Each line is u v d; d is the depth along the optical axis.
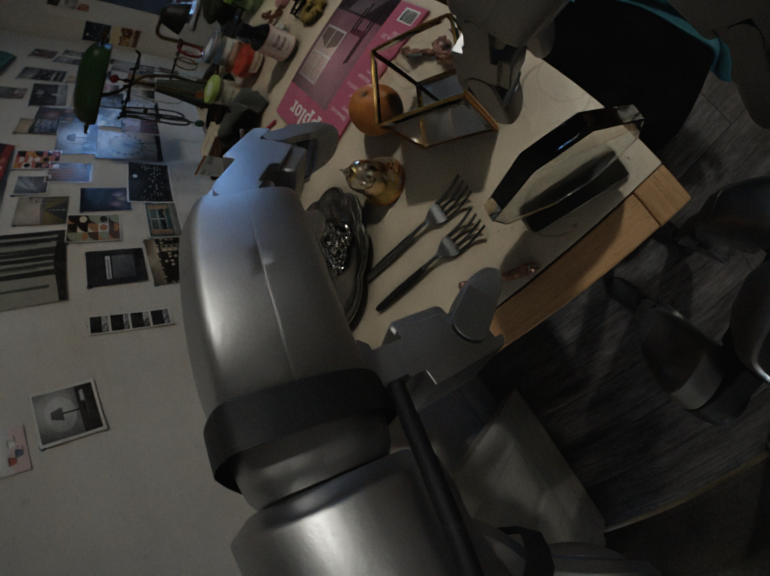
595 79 0.411
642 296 0.750
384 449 0.060
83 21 0.692
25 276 0.336
